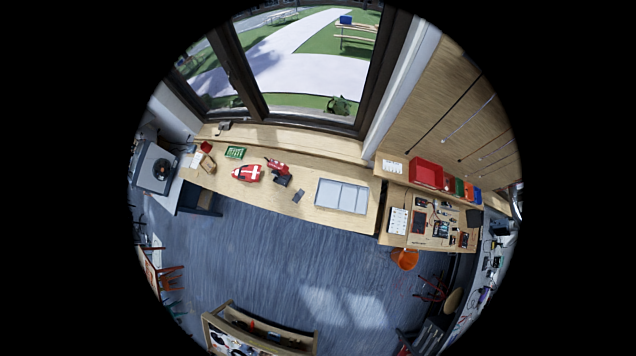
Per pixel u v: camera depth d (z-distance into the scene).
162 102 0.333
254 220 1.550
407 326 1.182
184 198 0.935
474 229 0.658
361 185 0.690
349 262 1.447
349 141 0.694
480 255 0.587
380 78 0.327
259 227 1.532
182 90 0.393
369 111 0.484
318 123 0.683
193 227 1.504
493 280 0.499
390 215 0.673
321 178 0.712
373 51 0.262
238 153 0.744
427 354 0.469
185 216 1.537
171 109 0.426
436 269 1.378
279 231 1.525
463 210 0.694
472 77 0.114
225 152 0.741
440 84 0.183
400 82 0.240
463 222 0.675
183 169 0.747
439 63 0.139
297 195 0.700
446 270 1.361
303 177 0.722
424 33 0.100
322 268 1.432
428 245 0.638
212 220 1.538
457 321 0.460
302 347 1.007
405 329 1.169
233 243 1.478
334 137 0.699
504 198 0.559
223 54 0.259
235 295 1.310
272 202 0.693
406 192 0.725
